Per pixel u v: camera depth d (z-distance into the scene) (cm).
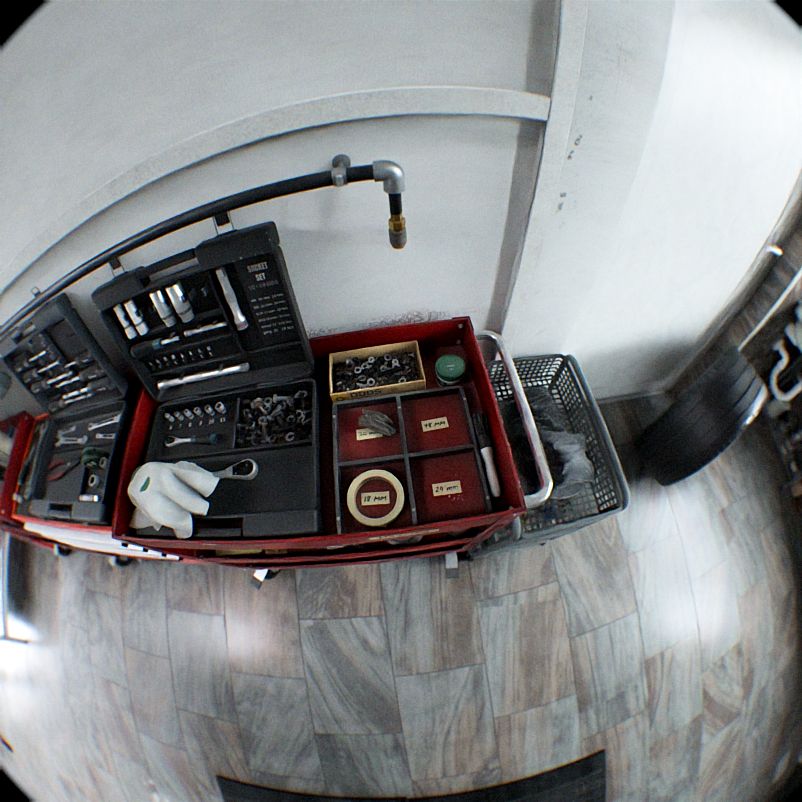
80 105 14.3
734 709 53.8
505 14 19.0
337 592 110.4
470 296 65.0
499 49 24.0
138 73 15.9
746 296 82.9
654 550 108.8
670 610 93.9
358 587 111.4
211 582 110.4
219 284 49.4
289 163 36.4
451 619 104.2
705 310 92.9
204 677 88.1
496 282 62.3
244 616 104.1
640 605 97.9
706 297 86.3
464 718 83.4
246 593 109.0
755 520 104.9
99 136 20.6
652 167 47.7
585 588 105.3
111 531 47.8
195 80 21.1
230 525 53.2
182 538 46.6
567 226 50.8
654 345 111.5
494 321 72.5
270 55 21.7
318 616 105.6
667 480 99.8
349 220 46.8
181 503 44.2
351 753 75.8
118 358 60.2
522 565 112.7
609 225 50.1
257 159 34.5
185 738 69.3
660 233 64.2
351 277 57.0
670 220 60.0
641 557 108.3
